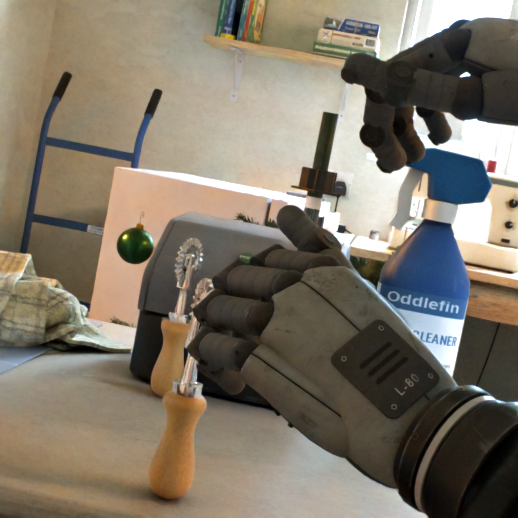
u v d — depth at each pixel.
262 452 0.842
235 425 0.908
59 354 1.047
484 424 0.452
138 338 0.996
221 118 3.884
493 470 0.451
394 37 3.790
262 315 0.507
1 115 3.626
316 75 3.832
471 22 0.565
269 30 3.840
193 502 0.697
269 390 0.494
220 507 0.697
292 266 0.542
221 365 0.518
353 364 0.490
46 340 1.054
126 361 1.073
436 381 0.493
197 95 3.888
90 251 3.978
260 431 0.904
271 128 3.865
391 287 1.123
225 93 3.875
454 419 0.462
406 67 0.553
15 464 0.704
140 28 3.895
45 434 0.782
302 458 0.847
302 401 0.489
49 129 3.963
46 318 1.066
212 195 2.701
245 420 0.931
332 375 0.490
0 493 0.658
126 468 0.740
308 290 0.510
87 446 0.772
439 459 0.456
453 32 0.557
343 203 3.854
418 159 0.623
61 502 0.656
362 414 0.482
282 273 0.522
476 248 3.340
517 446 0.455
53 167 3.971
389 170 0.597
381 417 0.480
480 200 1.121
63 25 3.928
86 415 0.852
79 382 0.953
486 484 0.449
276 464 0.817
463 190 1.120
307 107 3.844
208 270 0.992
